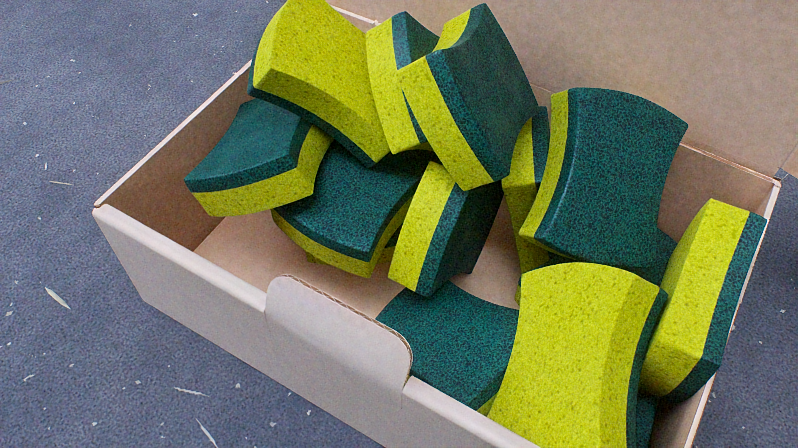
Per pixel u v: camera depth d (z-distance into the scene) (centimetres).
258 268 44.3
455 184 35.5
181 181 40.8
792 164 35.7
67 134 51.5
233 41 58.0
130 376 40.1
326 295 30.1
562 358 31.4
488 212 41.1
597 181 34.6
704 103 36.1
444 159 33.4
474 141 32.2
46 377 40.0
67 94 54.0
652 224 35.7
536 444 30.6
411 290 40.1
